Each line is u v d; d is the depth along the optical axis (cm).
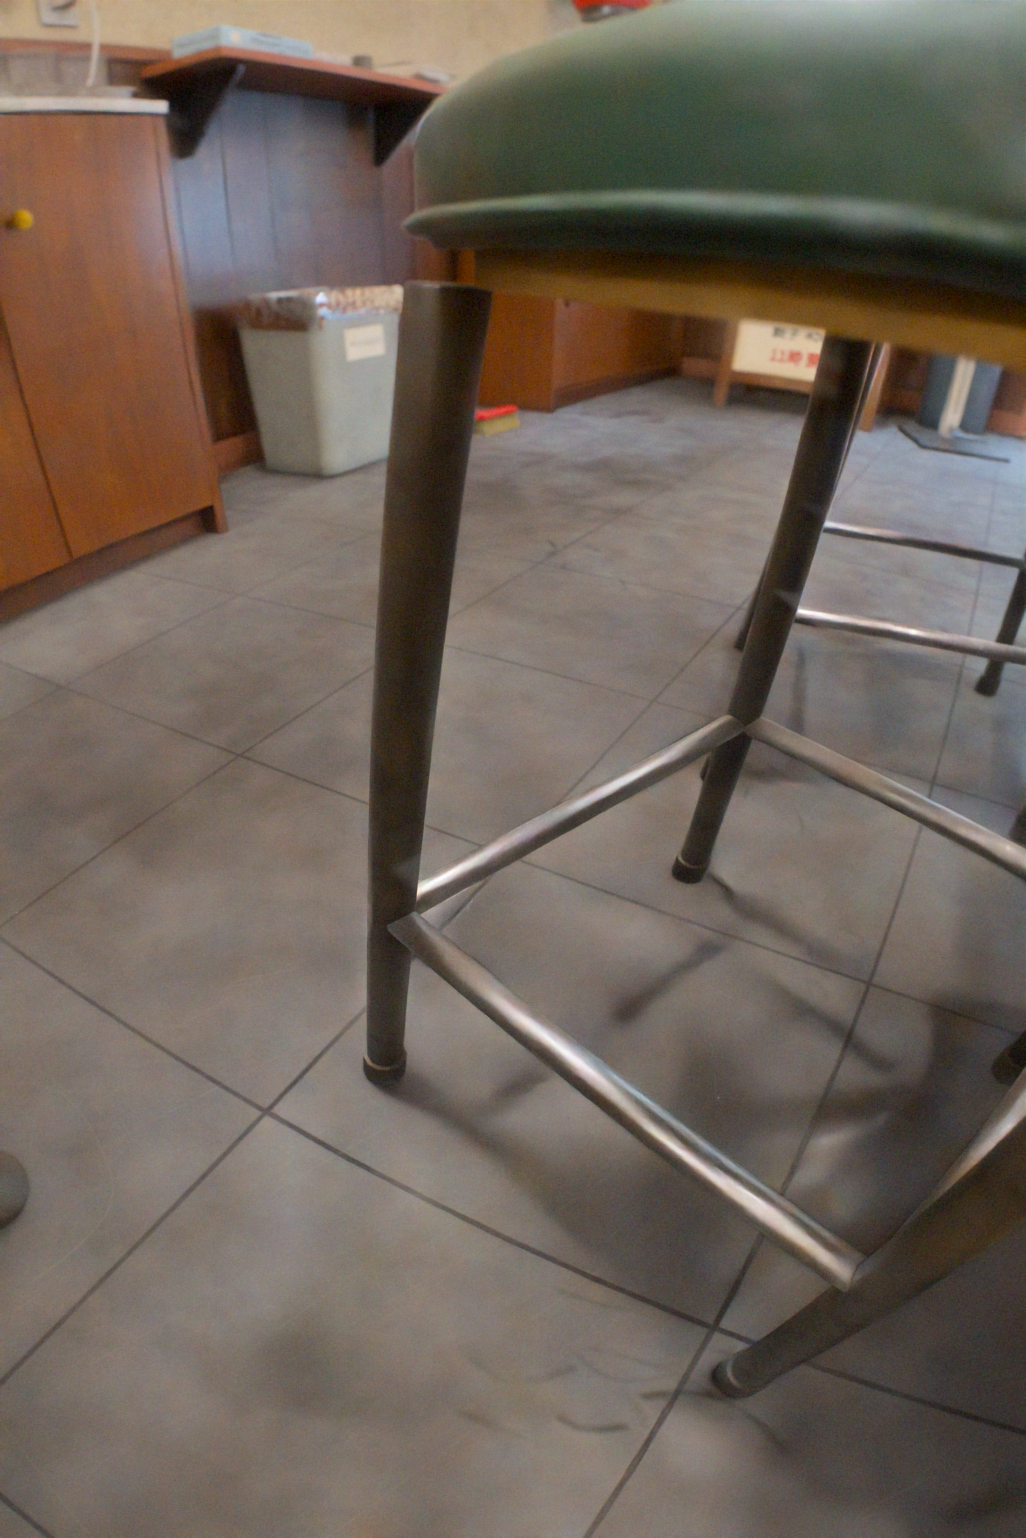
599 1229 41.6
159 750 78.3
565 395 212.2
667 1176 44.3
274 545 122.9
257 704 85.0
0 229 71.4
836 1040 52.0
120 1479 28.3
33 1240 38.9
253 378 142.3
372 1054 46.9
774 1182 43.7
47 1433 29.8
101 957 57.0
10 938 58.0
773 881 64.5
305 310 126.4
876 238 6.7
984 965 56.8
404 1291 38.4
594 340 206.7
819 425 32.4
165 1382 33.1
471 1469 30.4
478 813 71.0
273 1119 47.1
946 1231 17.7
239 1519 27.4
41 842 67.1
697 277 9.5
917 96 5.5
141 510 111.8
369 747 78.8
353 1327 36.6
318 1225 41.5
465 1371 34.8
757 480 156.4
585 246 9.6
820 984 56.0
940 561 123.9
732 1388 32.3
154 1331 35.4
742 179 7.2
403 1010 43.0
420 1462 30.6
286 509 137.6
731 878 64.8
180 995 54.6
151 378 101.6
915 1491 28.0
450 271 185.7
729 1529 27.4
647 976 56.8
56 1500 26.8
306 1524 27.5
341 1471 30.0
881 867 65.7
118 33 84.9
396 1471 30.1
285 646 95.4
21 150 66.9
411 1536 27.3
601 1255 40.3
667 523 131.9
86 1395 31.9
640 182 8.0
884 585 114.0
